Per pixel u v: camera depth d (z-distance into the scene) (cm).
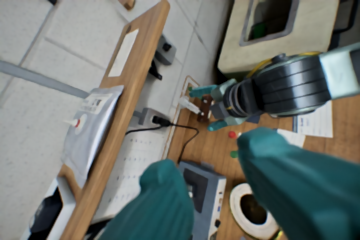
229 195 42.6
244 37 60.2
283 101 16.4
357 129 35.6
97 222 41.4
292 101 15.9
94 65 36.4
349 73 16.6
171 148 60.4
